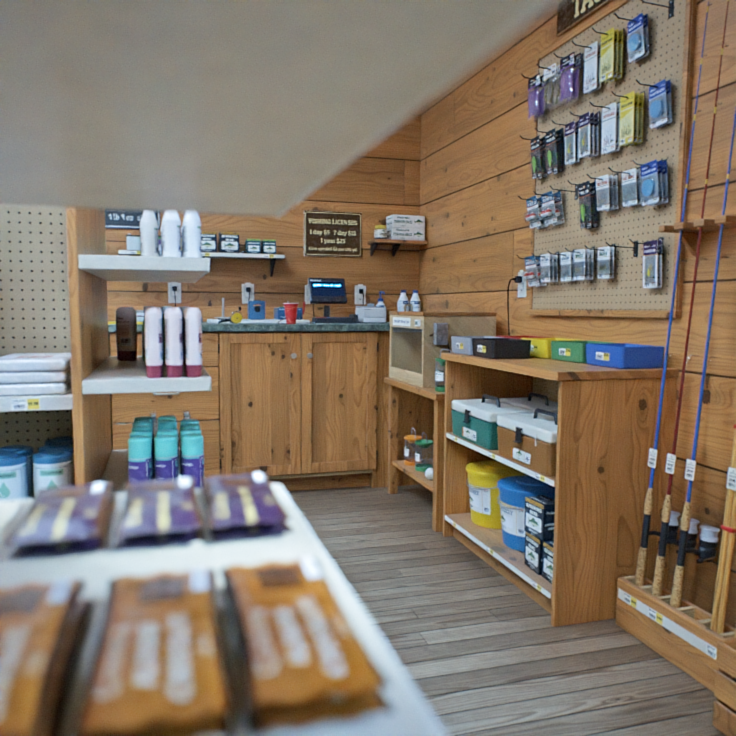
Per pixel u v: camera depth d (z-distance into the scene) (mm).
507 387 2977
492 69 3337
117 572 429
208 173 428
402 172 4263
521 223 3097
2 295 1809
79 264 1505
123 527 472
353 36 210
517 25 199
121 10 193
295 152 368
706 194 2042
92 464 1715
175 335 1593
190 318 1599
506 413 2544
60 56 229
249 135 332
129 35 211
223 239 3874
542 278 2794
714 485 2034
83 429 1545
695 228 1980
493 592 2381
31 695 259
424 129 4212
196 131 325
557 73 2695
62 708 274
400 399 3753
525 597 2341
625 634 2079
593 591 2152
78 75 247
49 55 228
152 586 357
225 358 3447
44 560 448
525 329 3082
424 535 2974
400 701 290
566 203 2714
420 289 4332
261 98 273
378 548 2809
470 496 2828
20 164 404
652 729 1609
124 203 554
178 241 1582
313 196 4119
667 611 1923
